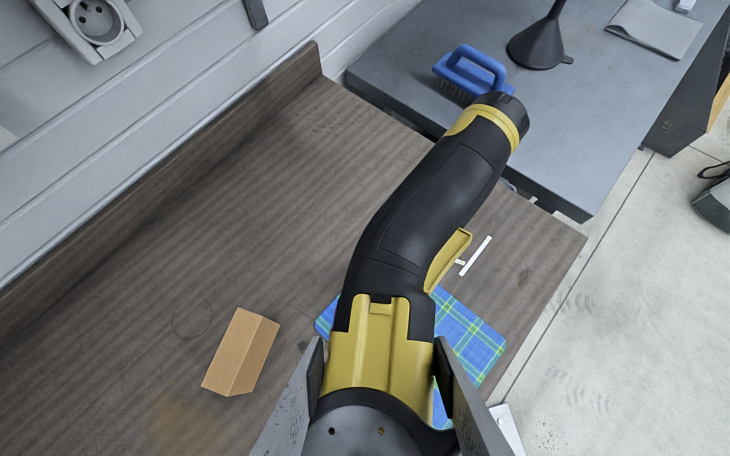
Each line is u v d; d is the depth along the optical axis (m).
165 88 0.449
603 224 1.475
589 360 1.260
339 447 0.140
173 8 0.399
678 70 0.685
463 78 0.636
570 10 0.769
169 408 0.435
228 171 0.578
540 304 0.470
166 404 0.437
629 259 1.408
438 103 0.673
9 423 0.434
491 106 0.187
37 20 0.314
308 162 0.580
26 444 0.424
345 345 0.161
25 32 0.313
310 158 0.583
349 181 0.561
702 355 1.253
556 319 1.323
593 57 0.708
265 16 0.487
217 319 0.478
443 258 0.179
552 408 1.201
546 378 1.241
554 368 1.253
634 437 1.158
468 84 0.629
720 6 0.756
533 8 0.776
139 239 0.533
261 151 0.593
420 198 0.178
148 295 0.496
